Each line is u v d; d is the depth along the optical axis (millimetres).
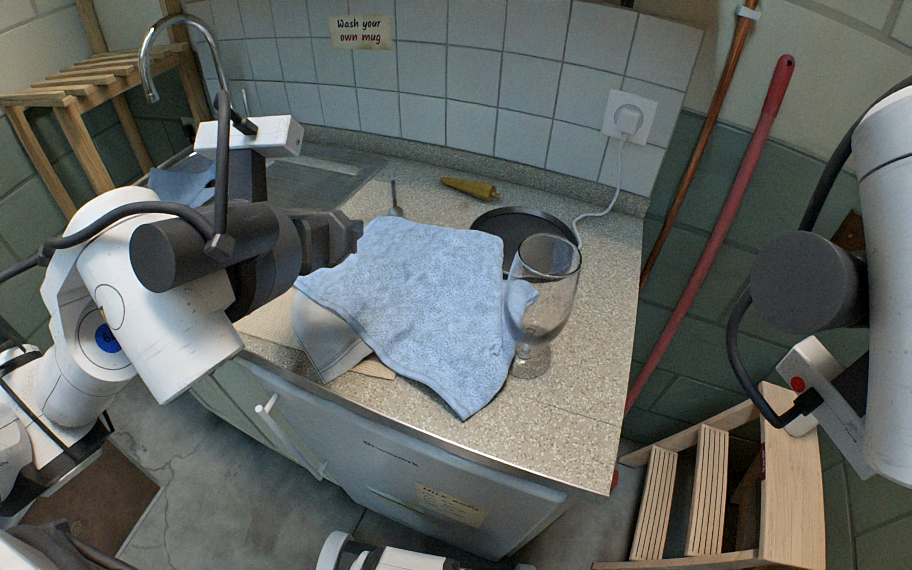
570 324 542
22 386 221
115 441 1169
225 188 167
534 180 763
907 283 76
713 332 866
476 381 452
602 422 441
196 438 1234
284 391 529
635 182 689
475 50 625
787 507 594
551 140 697
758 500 1136
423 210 708
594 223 707
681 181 663
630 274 618
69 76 715
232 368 637
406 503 774
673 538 1086
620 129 601
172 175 829
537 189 775
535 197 755
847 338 708
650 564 826
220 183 165
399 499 775
